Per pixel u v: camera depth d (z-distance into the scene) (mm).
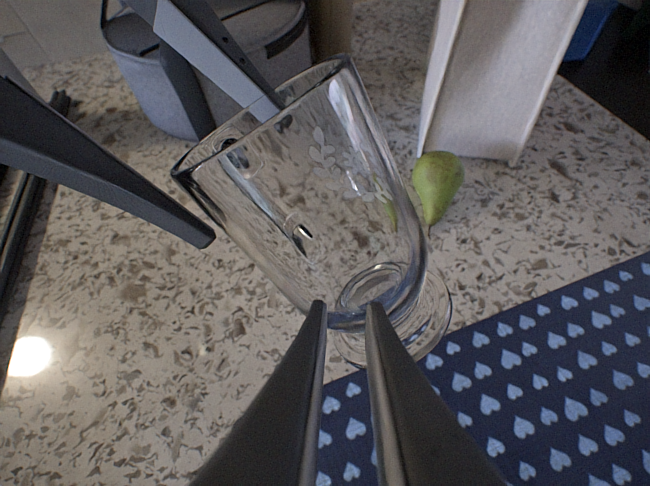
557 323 326
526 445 271
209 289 373
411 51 647
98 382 322
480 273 364
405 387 65
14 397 319
